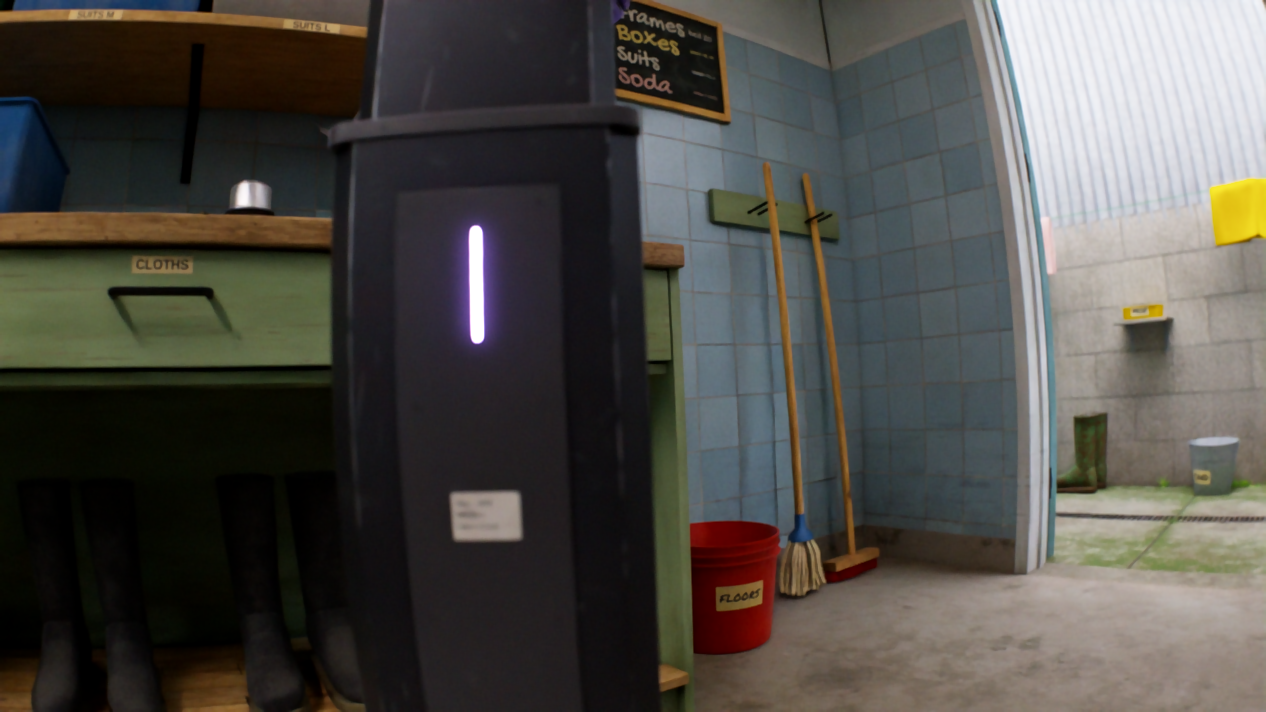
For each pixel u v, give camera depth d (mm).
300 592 1366
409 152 476
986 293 2027
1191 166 2588
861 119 2415
